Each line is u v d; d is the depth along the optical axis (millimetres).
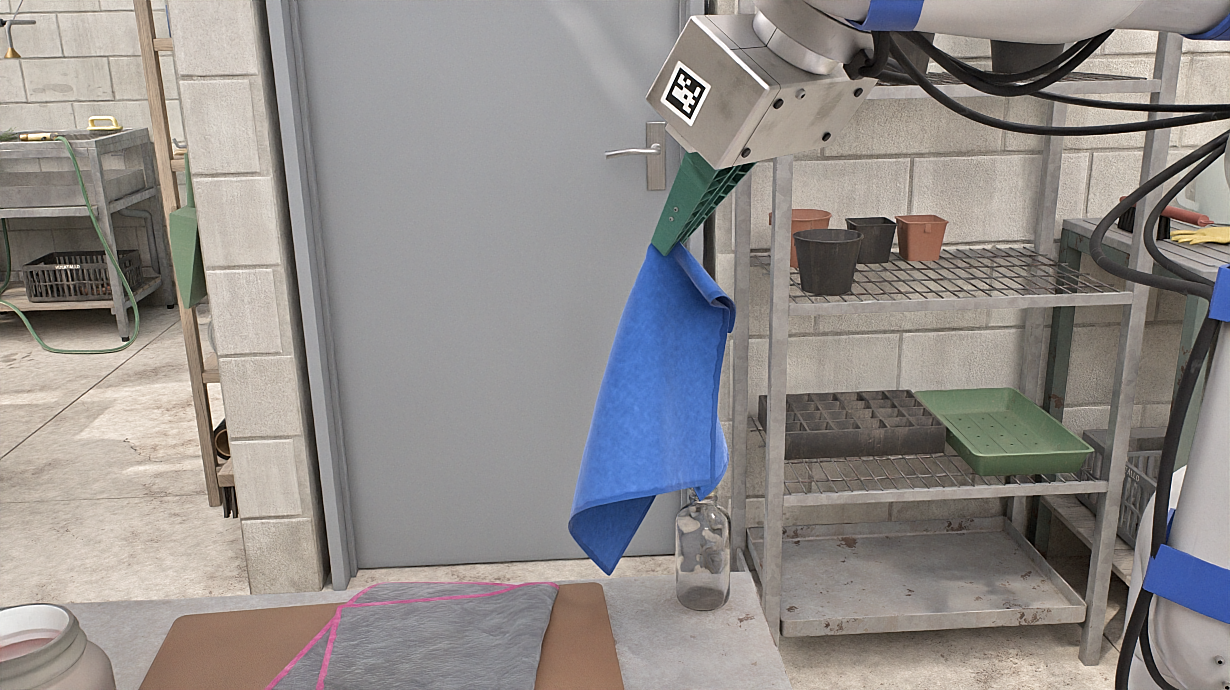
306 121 2234
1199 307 1819
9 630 473
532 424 2501
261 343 2309
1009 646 2222
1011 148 2275
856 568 2346
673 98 572
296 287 2370
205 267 2257
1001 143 2275
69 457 3337
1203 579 436
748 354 2381
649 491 673
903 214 2304
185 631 728
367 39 2220
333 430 2429
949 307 1899
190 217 2242
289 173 2202
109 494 3060
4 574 2614
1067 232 2275
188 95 2144
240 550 2710
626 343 684
